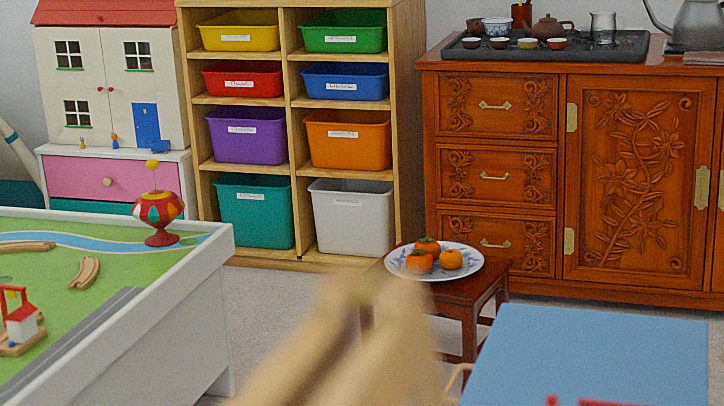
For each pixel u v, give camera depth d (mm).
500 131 2900
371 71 3402
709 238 2808
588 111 2802
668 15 3105
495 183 2958
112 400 2063
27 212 2657
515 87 2842
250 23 3481
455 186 2996
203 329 2439
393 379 536
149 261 2339
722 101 2673
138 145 3463
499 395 1683
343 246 3319
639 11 3128
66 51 3625
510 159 2919
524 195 2936
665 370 1735
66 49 3624
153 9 3329
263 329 2995
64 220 2628
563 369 1755
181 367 2342
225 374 2607
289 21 3119
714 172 2742
